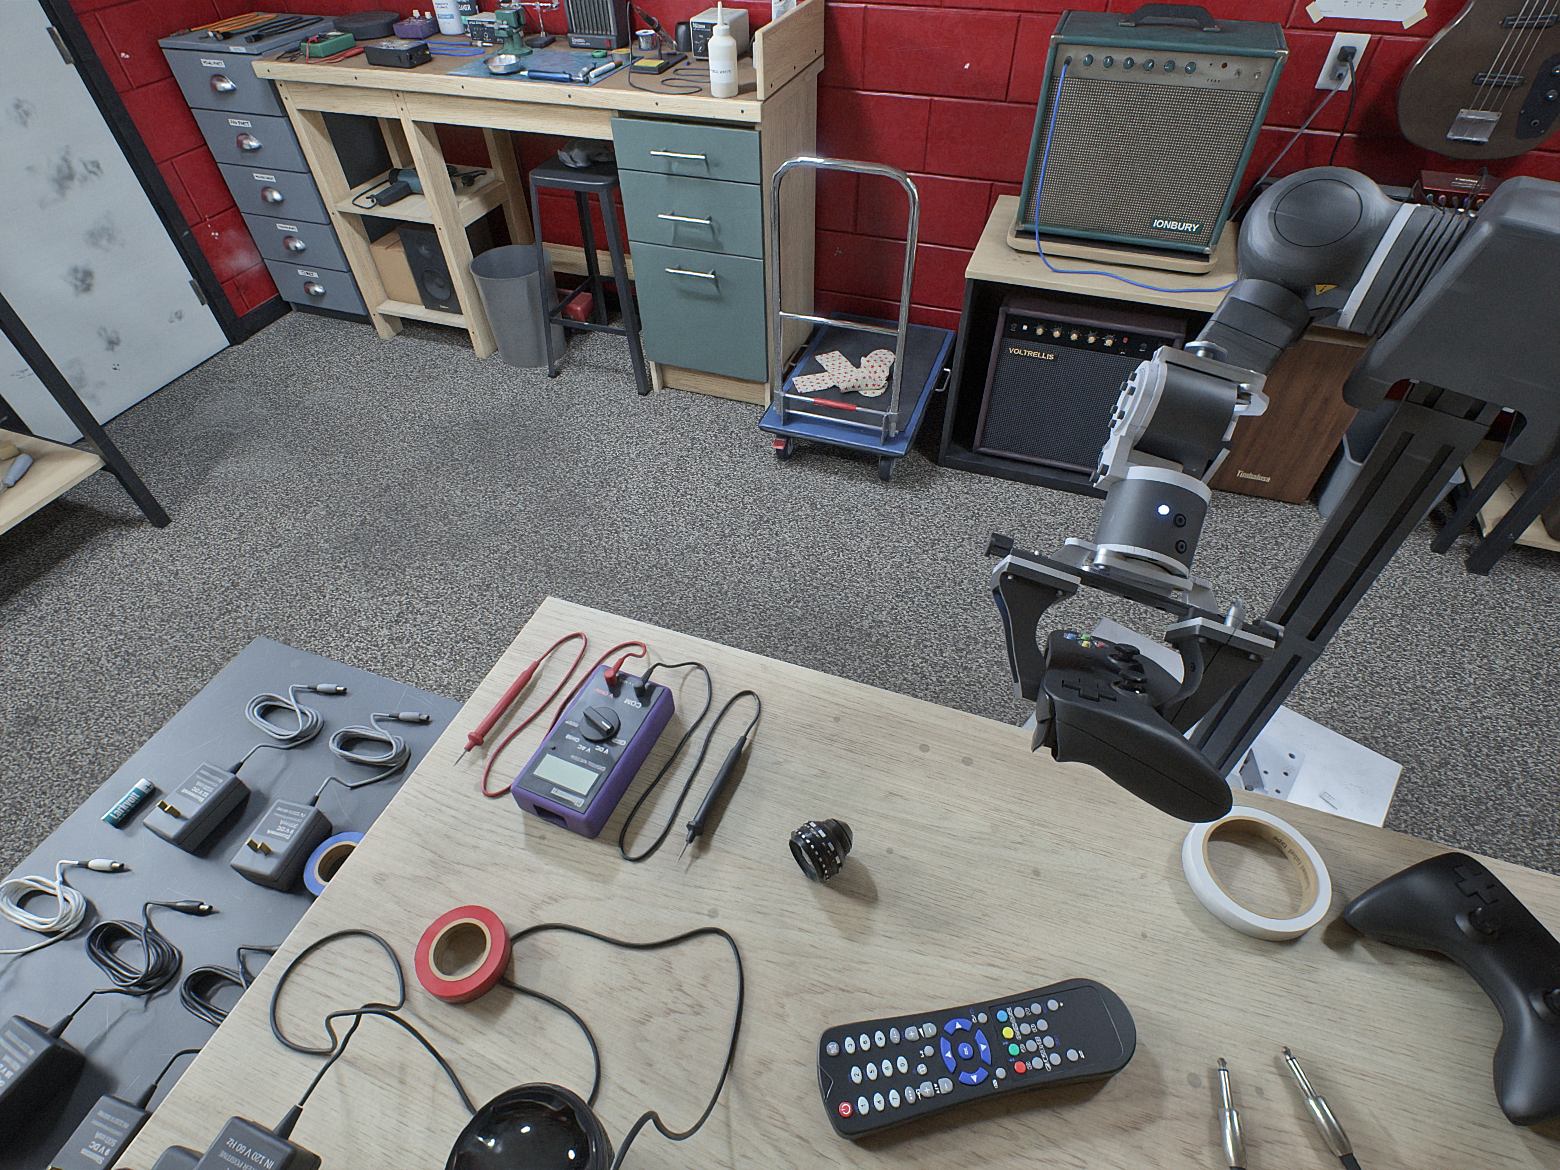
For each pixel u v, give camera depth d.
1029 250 1.952
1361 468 0.739
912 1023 0.528
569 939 0.592
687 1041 0.543
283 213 2.748
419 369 2.795
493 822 0.659
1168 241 1.853
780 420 2.276
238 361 2.863
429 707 0.887
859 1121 0.490
